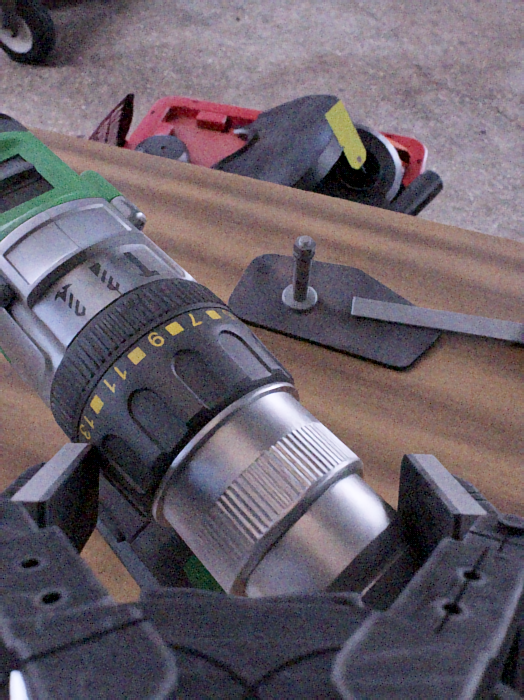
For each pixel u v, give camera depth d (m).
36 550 0.077
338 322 0.421
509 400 0.389
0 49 2.324
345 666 0.054
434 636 0.059
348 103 2.122
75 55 2.303
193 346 0.137
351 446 0.368
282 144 1.131
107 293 0.145
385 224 0.491
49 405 0.157
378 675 0.053
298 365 0.404
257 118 1.390
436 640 0.058
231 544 0.123
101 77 2.208
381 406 0.385
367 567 0.117
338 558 0.117
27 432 0.371
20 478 0.127
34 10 2.081
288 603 0.079
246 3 2.592
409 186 1.142
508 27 2.486
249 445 0.128
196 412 0.128
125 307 0.142
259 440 0.128
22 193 0.167
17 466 0.357
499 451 0.367
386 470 0.358
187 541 0.135
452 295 0.445
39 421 0.376
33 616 0.063
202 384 0.132
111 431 0.135
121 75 2.218
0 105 2.088
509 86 2.205
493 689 0.061
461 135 2.012
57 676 0.051
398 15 2.540
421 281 0.453
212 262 0.462
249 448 0.127
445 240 0.481
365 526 0.121
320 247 0.474
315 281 0.445
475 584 0.073
